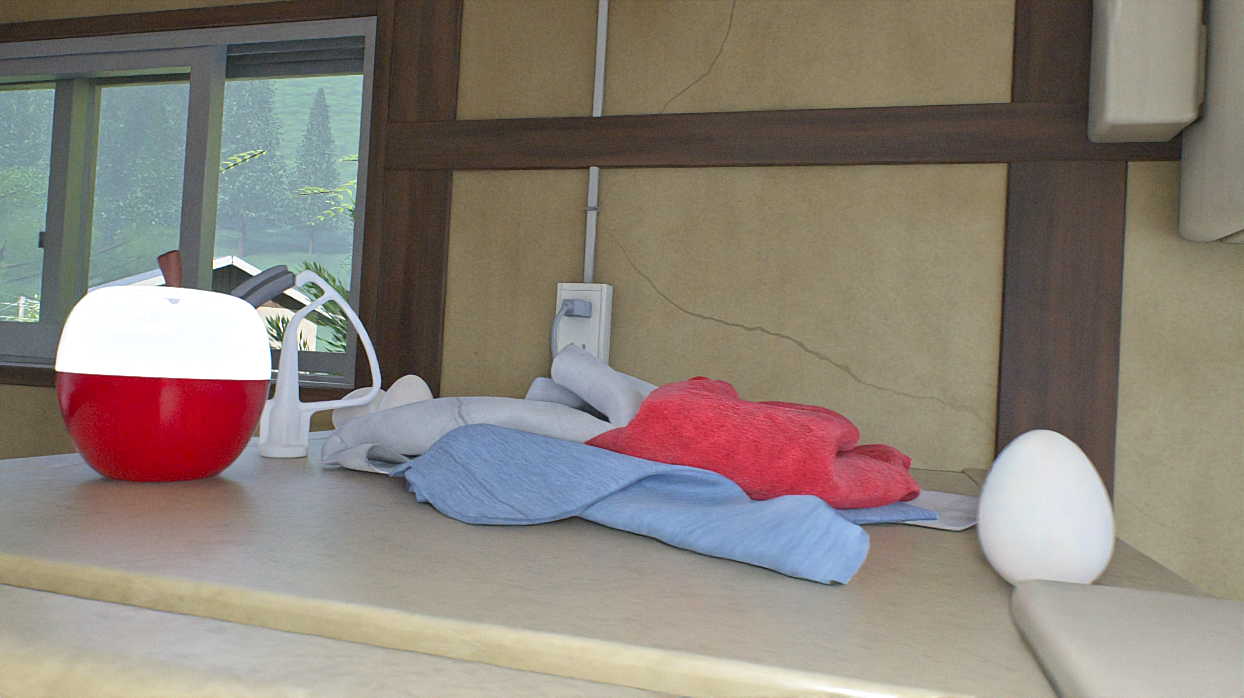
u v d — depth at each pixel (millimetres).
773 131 894
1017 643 246
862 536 292
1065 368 810
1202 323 785
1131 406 798
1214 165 707
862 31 879
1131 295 802
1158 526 789
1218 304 782
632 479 391
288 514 380
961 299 843
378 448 520
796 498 326
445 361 999
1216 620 220
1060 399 811
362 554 312
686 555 341
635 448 419
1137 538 793
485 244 990
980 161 838
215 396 439
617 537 369
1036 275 820
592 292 924
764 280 898
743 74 912
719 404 425
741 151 903
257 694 184
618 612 256
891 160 860
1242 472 772
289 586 264
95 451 429
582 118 954
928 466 846
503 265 982
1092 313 806
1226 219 690
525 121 973
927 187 856
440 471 429
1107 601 234
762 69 907
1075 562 288
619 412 503
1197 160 745
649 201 936
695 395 427
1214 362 781
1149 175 801
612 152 943
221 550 306
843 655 227
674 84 933
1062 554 288
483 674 199
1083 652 189
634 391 526
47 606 231
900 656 229
